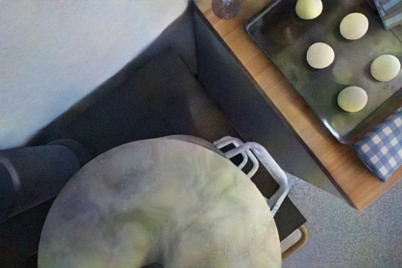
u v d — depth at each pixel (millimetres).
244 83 659
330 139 558
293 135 595
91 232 232
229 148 593
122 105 598
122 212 231
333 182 573
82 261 231
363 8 567
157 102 598
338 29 565
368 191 553
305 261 1365
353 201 552
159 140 250
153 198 232
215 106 597
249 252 236
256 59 565
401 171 554
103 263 228
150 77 600
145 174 239
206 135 594
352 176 555
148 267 201
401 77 560
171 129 595
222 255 229
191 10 607
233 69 660
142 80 600
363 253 1365
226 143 416
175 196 233
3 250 586
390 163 539
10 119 484
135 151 247
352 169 555
